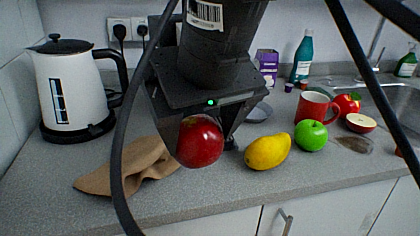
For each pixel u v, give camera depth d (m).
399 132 0.104
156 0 0.818
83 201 0.437
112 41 0.840
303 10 0.982
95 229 0.397
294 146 0.623
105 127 0.616
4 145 0.506
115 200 0.090
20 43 0.606
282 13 0.963
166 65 0.228
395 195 0.682
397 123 0.104
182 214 0.438
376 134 0.699
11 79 0.552
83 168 0.510
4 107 0.516
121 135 0.107
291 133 0.677
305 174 0.534
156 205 0.439
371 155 0.609
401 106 1.109
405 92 1.089
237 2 0.155
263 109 0.777
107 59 0.863
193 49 0.193
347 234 0.713
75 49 0.525
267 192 0.482
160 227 0.477
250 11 0.163
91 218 0.408
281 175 0.526
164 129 0.237
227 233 0.548
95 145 0.580
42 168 0.503
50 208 0.421
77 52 0.527
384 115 0.105
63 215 0.410
